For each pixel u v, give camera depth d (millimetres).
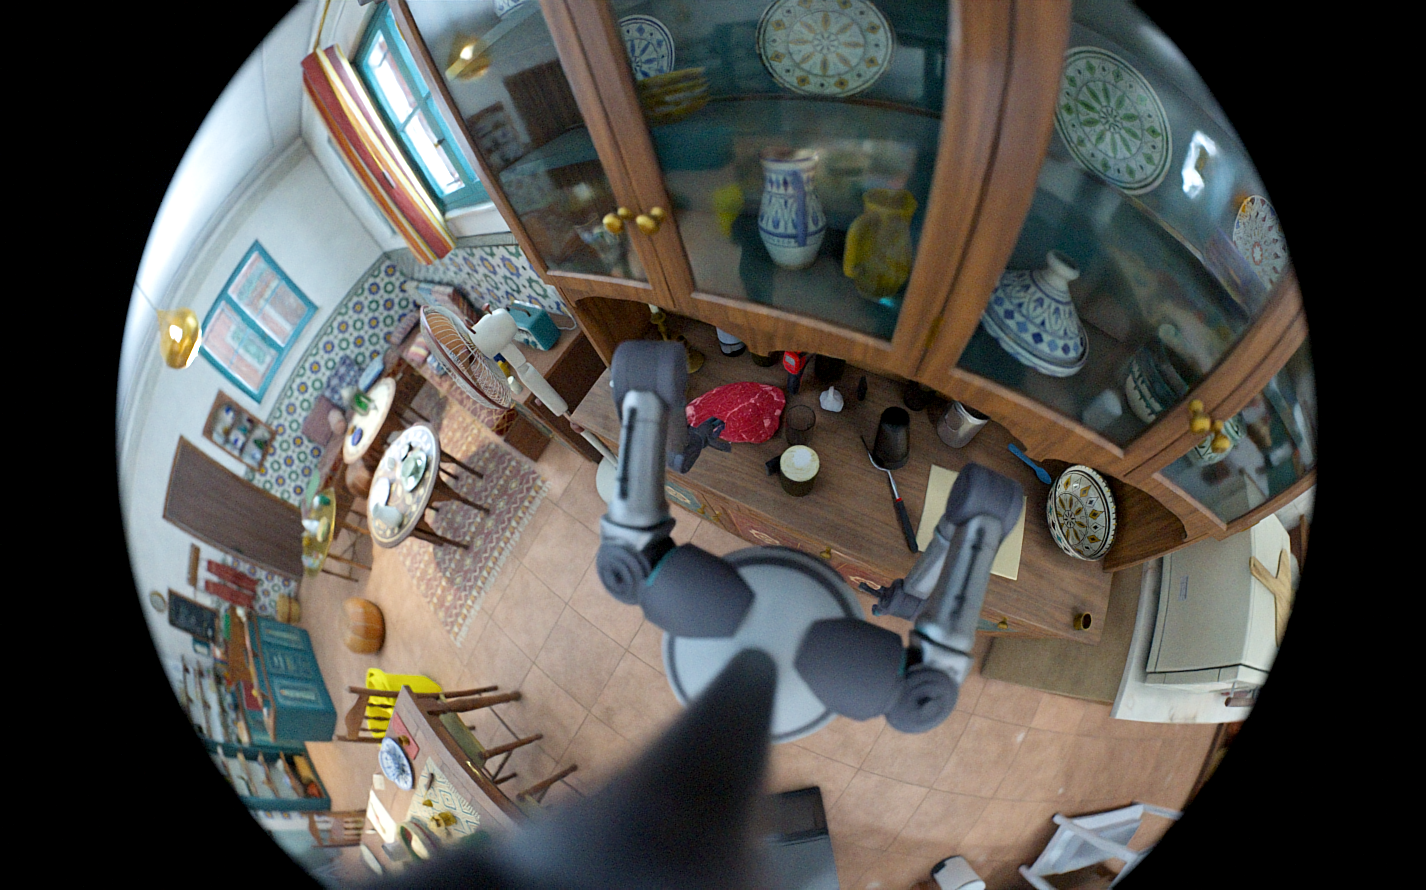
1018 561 560
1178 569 304
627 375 383
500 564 1706
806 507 727
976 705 969
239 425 1151
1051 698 838
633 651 1395
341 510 2104
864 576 957
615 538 380
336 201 1435
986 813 629
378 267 2192
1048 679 623
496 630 1515
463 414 2370
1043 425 324
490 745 1170
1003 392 335
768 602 323
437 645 1493
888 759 955
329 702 1178
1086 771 487
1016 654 875
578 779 1078
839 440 786
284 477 1720
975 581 286
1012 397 331
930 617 295
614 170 342
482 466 2064
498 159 393
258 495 1399
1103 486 501
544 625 1505
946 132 161
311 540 1512
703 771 61
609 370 1024
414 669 1415
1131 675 299
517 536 1773
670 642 343
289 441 1747
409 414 2575
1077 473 552
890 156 224
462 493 1991
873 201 369
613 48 191
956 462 701
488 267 1451
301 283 1465
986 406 367
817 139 244
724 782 59
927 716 234
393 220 952
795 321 442
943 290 283
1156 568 393
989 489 317
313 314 1726
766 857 576
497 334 835
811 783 970
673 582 341
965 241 228
